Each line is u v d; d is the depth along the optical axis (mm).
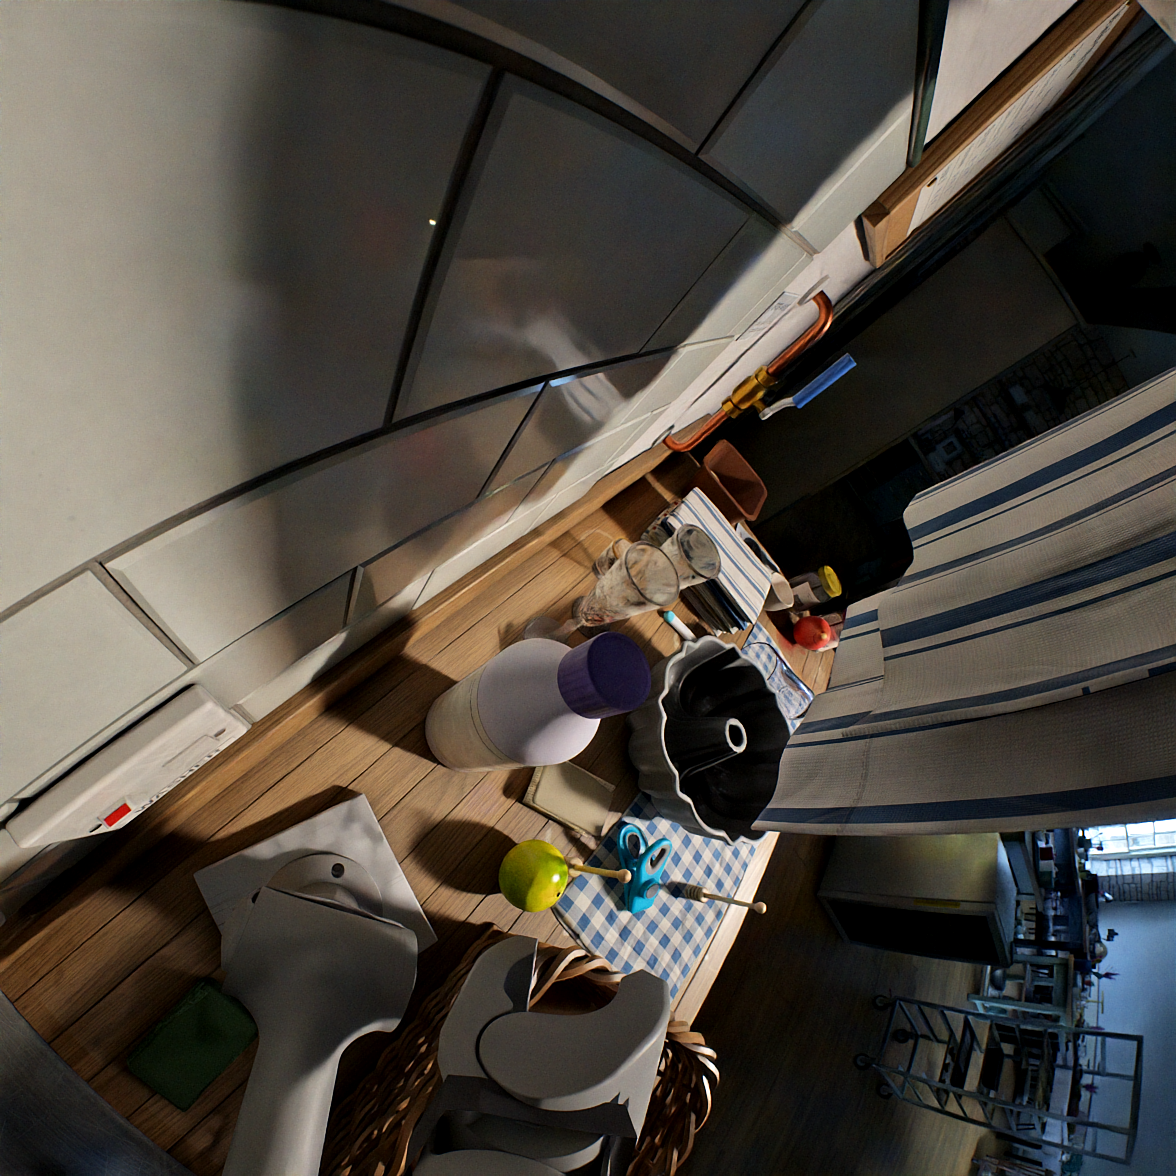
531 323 102
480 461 166
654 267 112
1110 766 75
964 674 107
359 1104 258
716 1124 1242
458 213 57
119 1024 232
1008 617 102
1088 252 1352
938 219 385
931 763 132
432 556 245
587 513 575
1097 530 83
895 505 3767
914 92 77
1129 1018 2419
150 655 106
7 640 60
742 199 103
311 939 204
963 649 112
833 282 380
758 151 79
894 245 332
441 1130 109
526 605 514
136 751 124
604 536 615
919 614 135
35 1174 155
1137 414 85
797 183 105
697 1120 259
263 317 52
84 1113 194
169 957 266
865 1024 1764
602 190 69
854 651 225
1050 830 3923
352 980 199
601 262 94
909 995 2030
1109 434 97
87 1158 179
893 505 3778
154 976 256
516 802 429
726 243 123
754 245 137
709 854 510
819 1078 1517
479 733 283
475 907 379
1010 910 1223
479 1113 102
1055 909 4400
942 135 131
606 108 51
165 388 50
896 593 157
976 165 198
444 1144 105
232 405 62
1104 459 98
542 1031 132
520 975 184
